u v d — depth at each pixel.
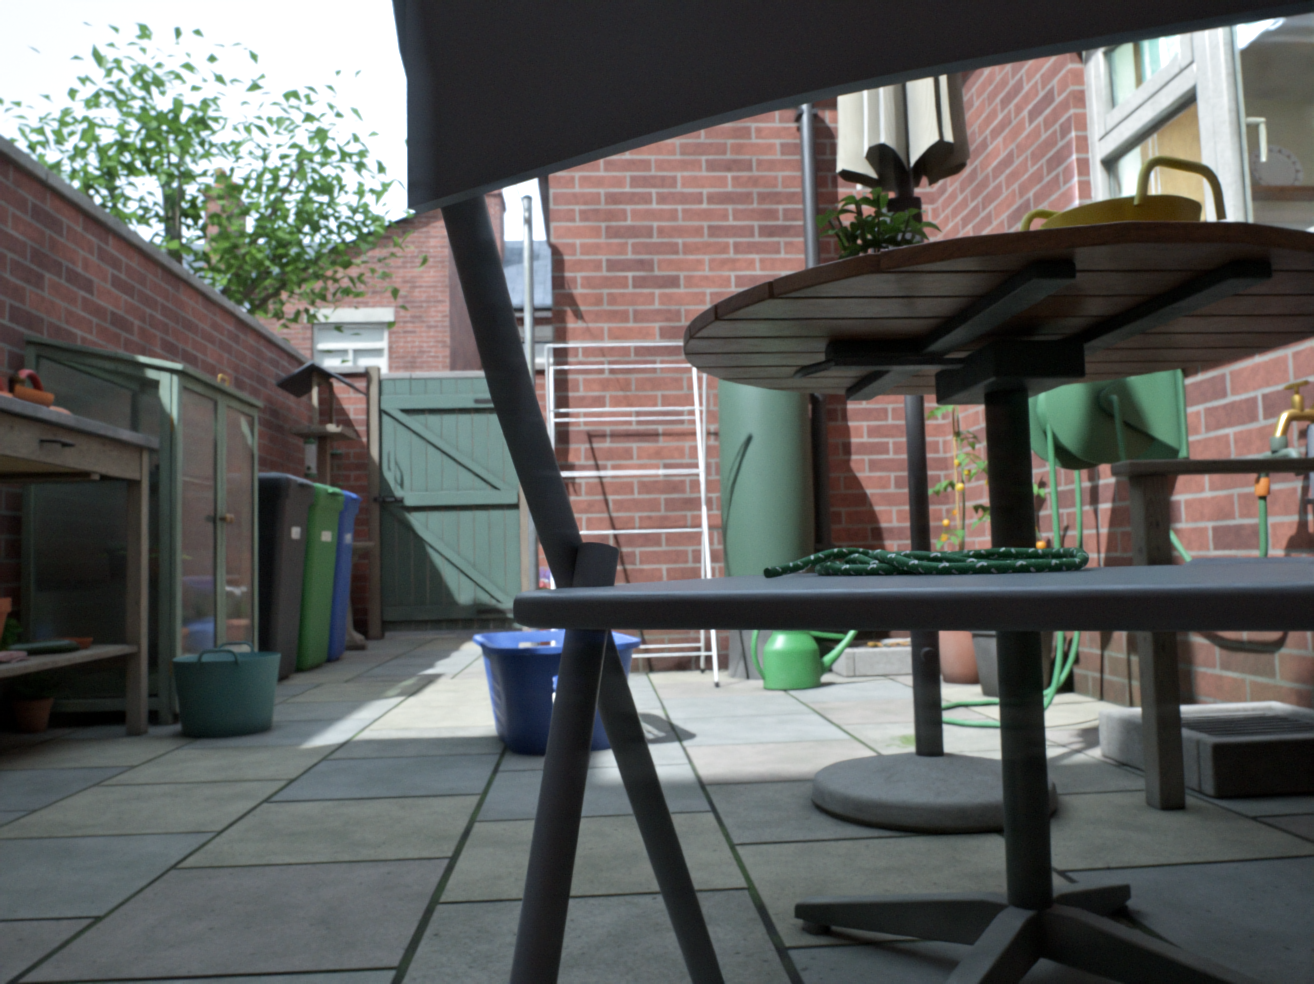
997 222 3.815
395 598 6.771
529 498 0.526
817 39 0.330
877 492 4.389
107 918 1.359
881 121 1.883
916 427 1.917
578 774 0.490
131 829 1.840
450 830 1.786
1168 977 0.978
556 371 4.333
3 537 3.101
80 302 3.611
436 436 6.845
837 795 1.789
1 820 1.923
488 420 6.897
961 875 1.454
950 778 1.769
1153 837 1.610
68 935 1.296
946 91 1.875
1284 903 1.289
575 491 4.302
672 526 4.319
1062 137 3.274
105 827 1.858
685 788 2.067
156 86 9.168
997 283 0.878
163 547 3.145
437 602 6.788
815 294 0.900
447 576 6.804
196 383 3.339
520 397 0.499
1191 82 2.646
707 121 0.351
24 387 2.420
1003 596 0.351
